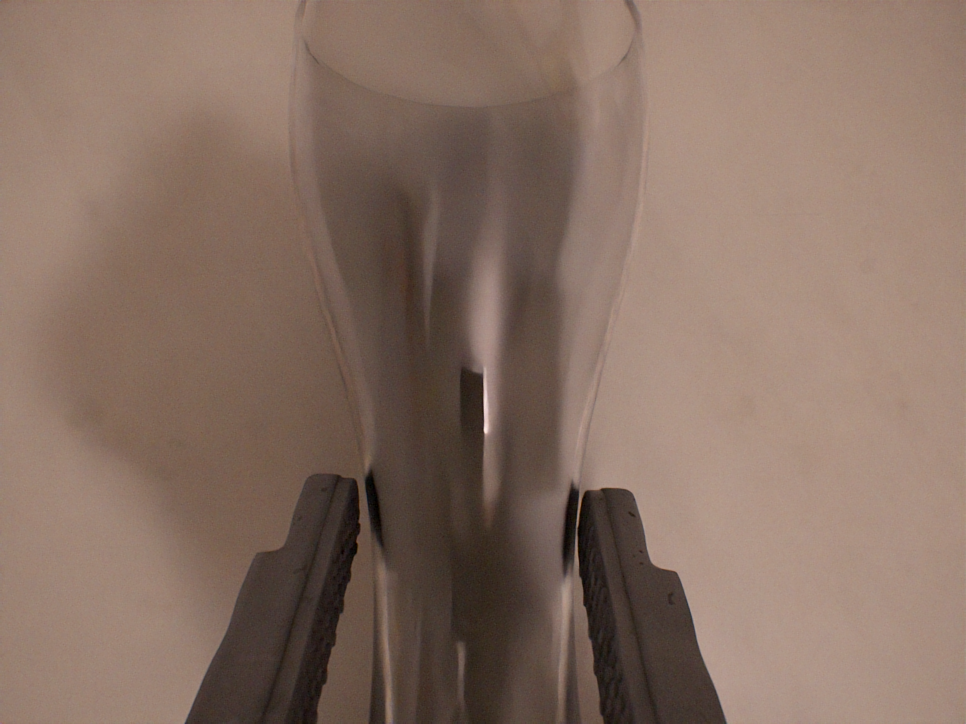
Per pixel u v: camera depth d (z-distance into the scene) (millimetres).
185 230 204
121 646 199
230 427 201
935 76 199
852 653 192
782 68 201
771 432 196
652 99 202
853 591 193
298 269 203
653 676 109
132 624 199
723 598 194
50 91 208
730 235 199
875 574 193
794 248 198
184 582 199
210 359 202
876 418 195
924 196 198
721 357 197
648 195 200
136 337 203
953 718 191
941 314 196
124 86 207
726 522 195
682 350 198
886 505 194
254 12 207
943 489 194
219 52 207
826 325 197
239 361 202
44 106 208
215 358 202
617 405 198
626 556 133
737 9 202
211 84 206
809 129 200
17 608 201
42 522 202
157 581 200
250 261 203
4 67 209
